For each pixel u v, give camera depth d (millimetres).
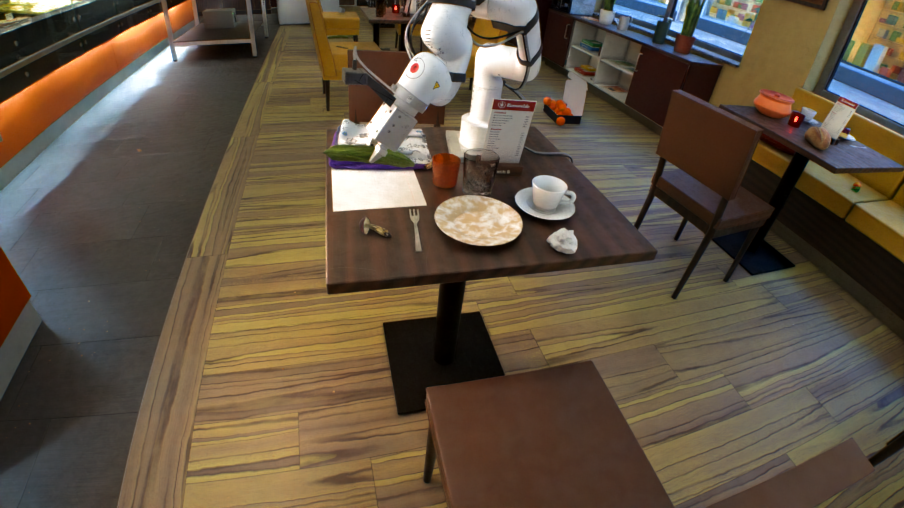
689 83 3225
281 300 1659
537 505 700
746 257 2182
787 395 1453
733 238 2330
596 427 836
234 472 1095
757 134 1343
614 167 2985
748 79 2987
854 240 1934
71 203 2054
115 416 1164
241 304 1618
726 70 3171
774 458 1238
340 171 1037
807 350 1652
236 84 3831
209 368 1363
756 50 2876
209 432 1180
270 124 3087
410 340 1545
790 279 2070
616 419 854
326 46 3050
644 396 1432
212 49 4959
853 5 2239
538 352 1565
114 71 3585
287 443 1189
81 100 3042
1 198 2027
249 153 2674
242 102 3439
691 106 1568
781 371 1551
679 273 2033
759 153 2440
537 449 789
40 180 2216
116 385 1252
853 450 391
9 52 1999
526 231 894
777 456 1243
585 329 1679
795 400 1434
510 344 1586
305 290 1719
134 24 3768
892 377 1531
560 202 951
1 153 2077
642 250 875
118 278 1649
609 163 3032
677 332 1700
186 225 1995
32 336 1334
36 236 1800
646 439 1294
